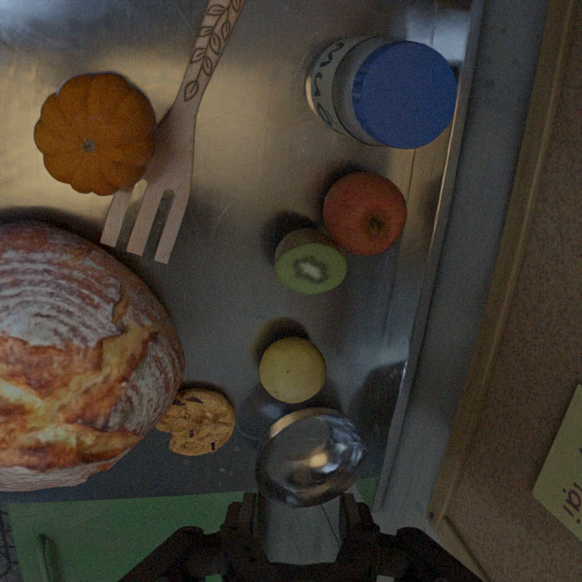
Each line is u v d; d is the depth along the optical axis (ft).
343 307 1.629
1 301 1.084
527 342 1.075
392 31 1.357
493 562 1.148
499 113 1.211
